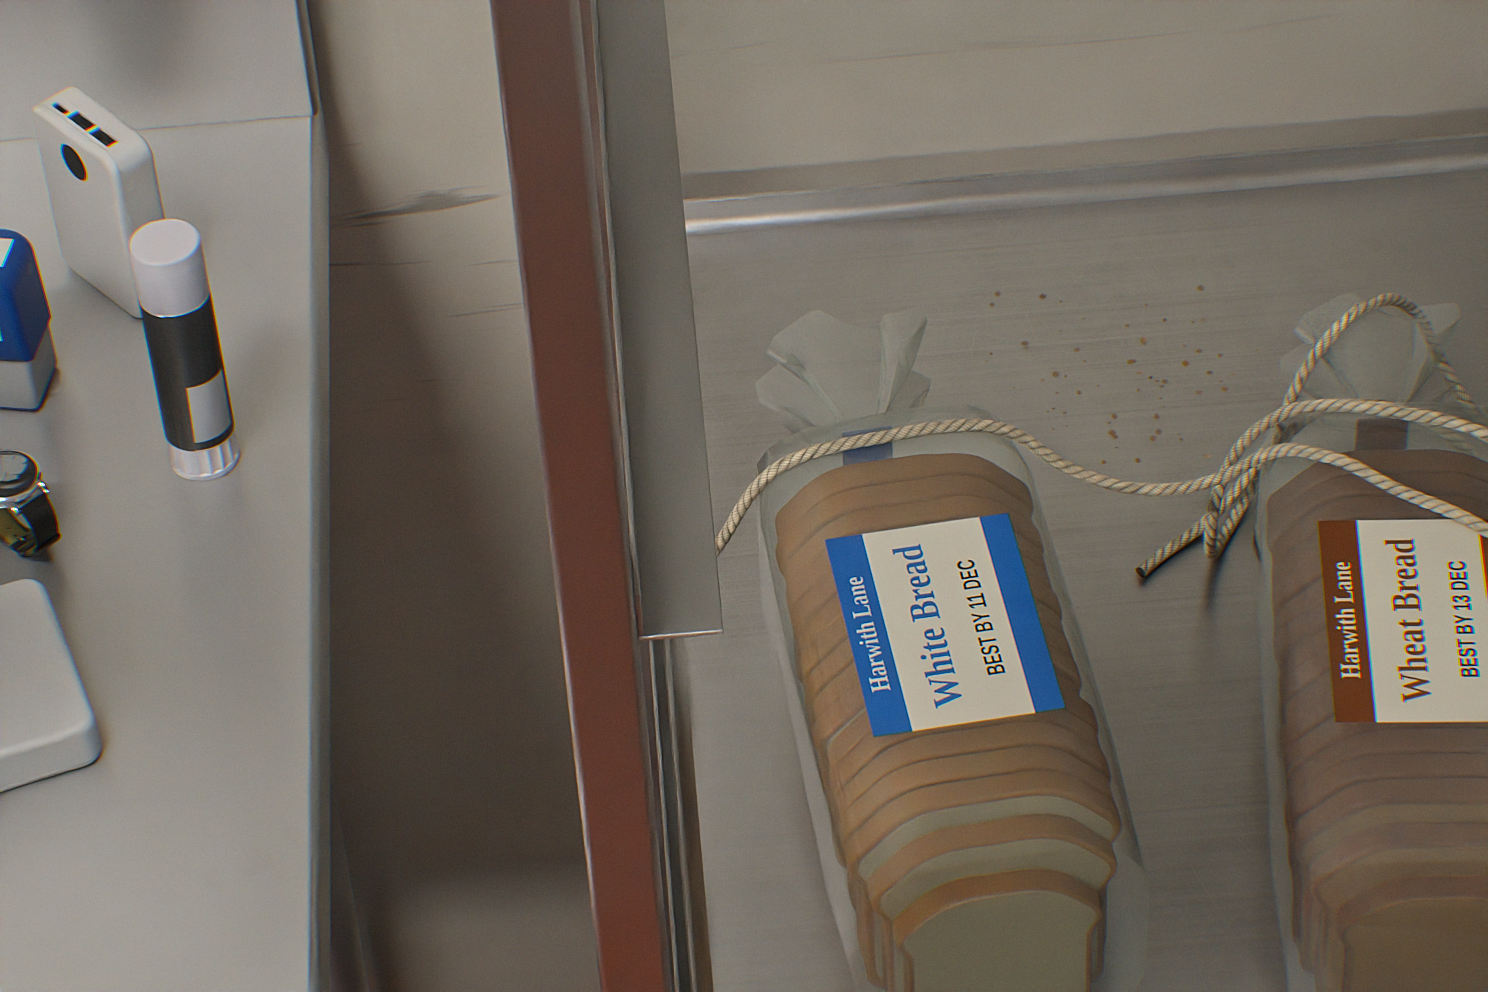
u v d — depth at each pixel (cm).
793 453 177.2
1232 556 187.3
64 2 197.9
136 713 176.2
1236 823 176.2
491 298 216.2
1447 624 168.0
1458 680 165.8
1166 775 178.3
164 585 181.4
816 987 171.2
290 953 166.6
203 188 200.1
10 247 185.5
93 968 166.6
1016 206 204.7
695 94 208.0
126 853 170.7
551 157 126.0
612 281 150.5
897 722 165.7
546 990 254.0
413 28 204.1
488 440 222.9
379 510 225.9
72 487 186.0
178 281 178.0
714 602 141.8
